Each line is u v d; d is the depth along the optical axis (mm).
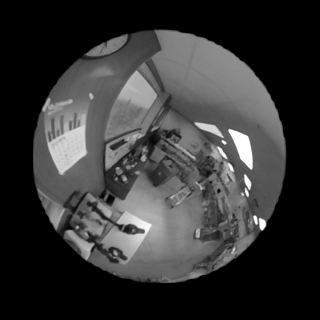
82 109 140
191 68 197
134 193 1668
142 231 542
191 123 3793
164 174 1925
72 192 188
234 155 1472
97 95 174
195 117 2273
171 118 3916
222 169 4722
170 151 3063
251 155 397
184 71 304
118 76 166
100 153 606
